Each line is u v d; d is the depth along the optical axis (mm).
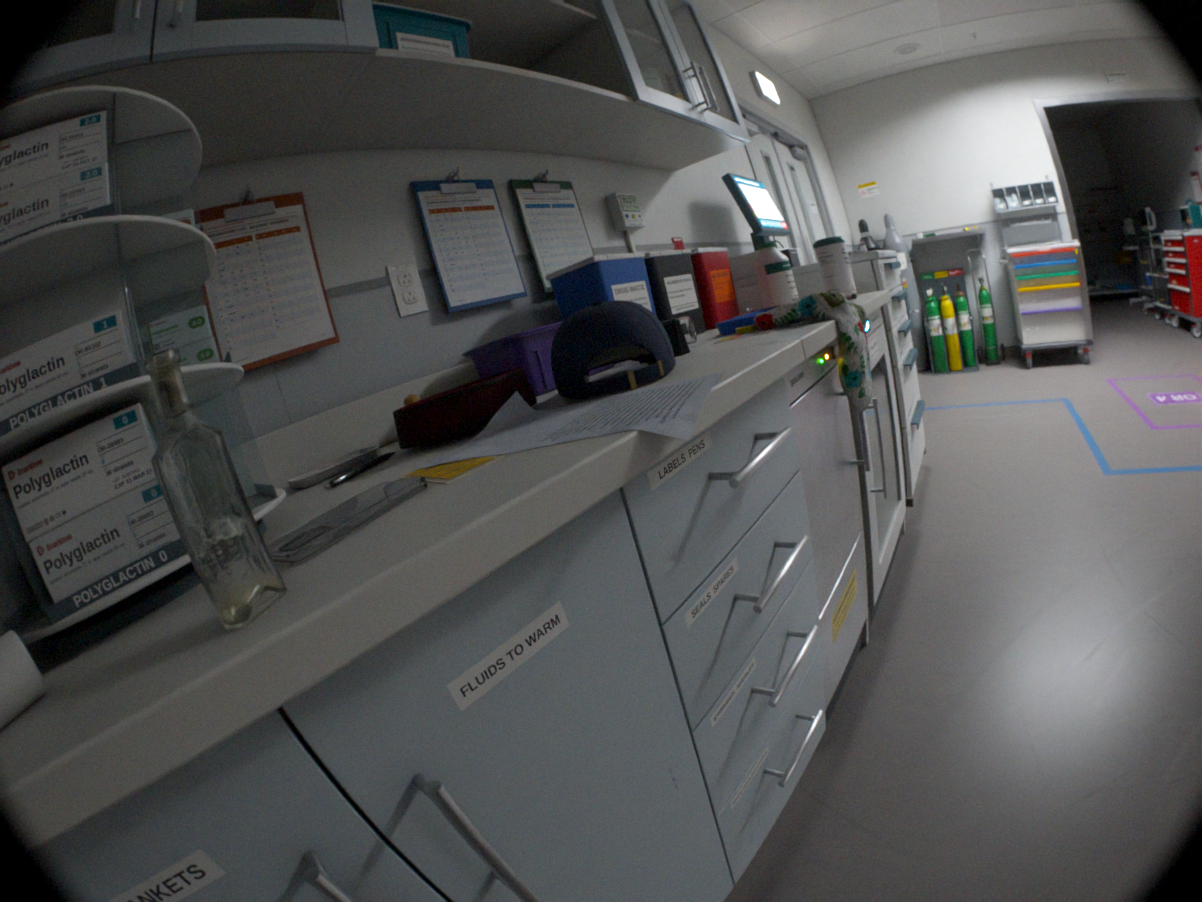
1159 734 457
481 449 508
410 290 943
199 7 411
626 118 1110
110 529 245
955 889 477
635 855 419
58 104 155
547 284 1199
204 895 140
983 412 2483
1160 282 3316
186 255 358
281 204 716
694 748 507
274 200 705
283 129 629
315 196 780
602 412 514
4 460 192
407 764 260
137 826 127
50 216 184
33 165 159
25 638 176
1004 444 2002
